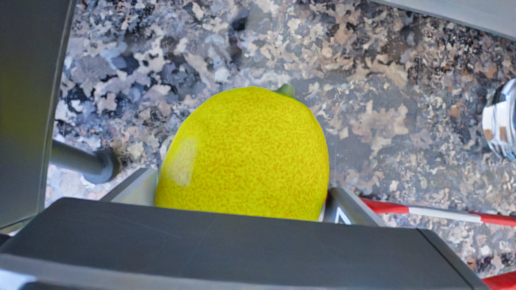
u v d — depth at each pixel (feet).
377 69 0.589
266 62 0.573
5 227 0.262
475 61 0.604
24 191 0.287
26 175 0.288
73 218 0.185
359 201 0.390
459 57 0.601
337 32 0.582
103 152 0.525
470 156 0.606
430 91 0.597
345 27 0.583
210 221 0.208
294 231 0.210
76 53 0.547
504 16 0.595
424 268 0.186
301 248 0.192
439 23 0.597
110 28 0.551
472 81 0.604
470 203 0.608
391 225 0.596
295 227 0.216
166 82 0.560
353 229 0.224
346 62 0.584
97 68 0.551
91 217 0.190
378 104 0.590
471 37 0.603
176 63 0.561
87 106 0.551
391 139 0.593
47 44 0.289
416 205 0.556
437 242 0.219
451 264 0.192
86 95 0.550
